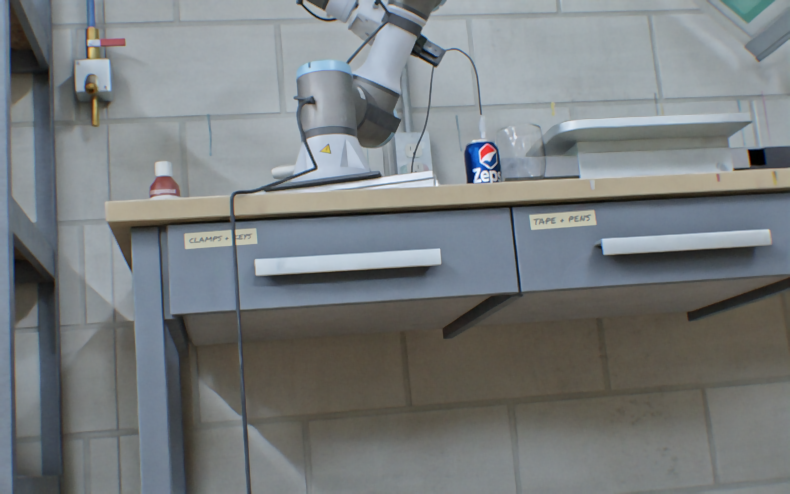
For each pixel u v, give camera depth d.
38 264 1.898
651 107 2.331
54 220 2.062
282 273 1.501
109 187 2.130
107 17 2.201
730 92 2.366
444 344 2.157
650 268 1.616
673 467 2.171
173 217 1.511
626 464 2.158
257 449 2.063
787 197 1.672
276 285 1.531
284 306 1.526
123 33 2.198
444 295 1.562
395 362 2.136
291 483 2.058
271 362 2.101
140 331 1.506
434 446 2.112
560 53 2.327
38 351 2.043
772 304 2.275
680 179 1.633
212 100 2.195
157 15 2.217
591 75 2.327
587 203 1.624
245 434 1.433
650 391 2.200
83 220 2.109
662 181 1.628
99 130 2.149
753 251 1.645
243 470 2.051
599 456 2.154
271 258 1.504
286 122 2.208
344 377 2.115
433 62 1.954
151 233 1.537
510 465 2.125
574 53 2.332
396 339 2.146
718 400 2.214
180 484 1.974
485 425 2.135
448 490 2.098
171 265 1.515
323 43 2.255
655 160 1.953
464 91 2.277
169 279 1.512
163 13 2.219
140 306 1.513
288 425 2.080
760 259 1.644
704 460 2.183
